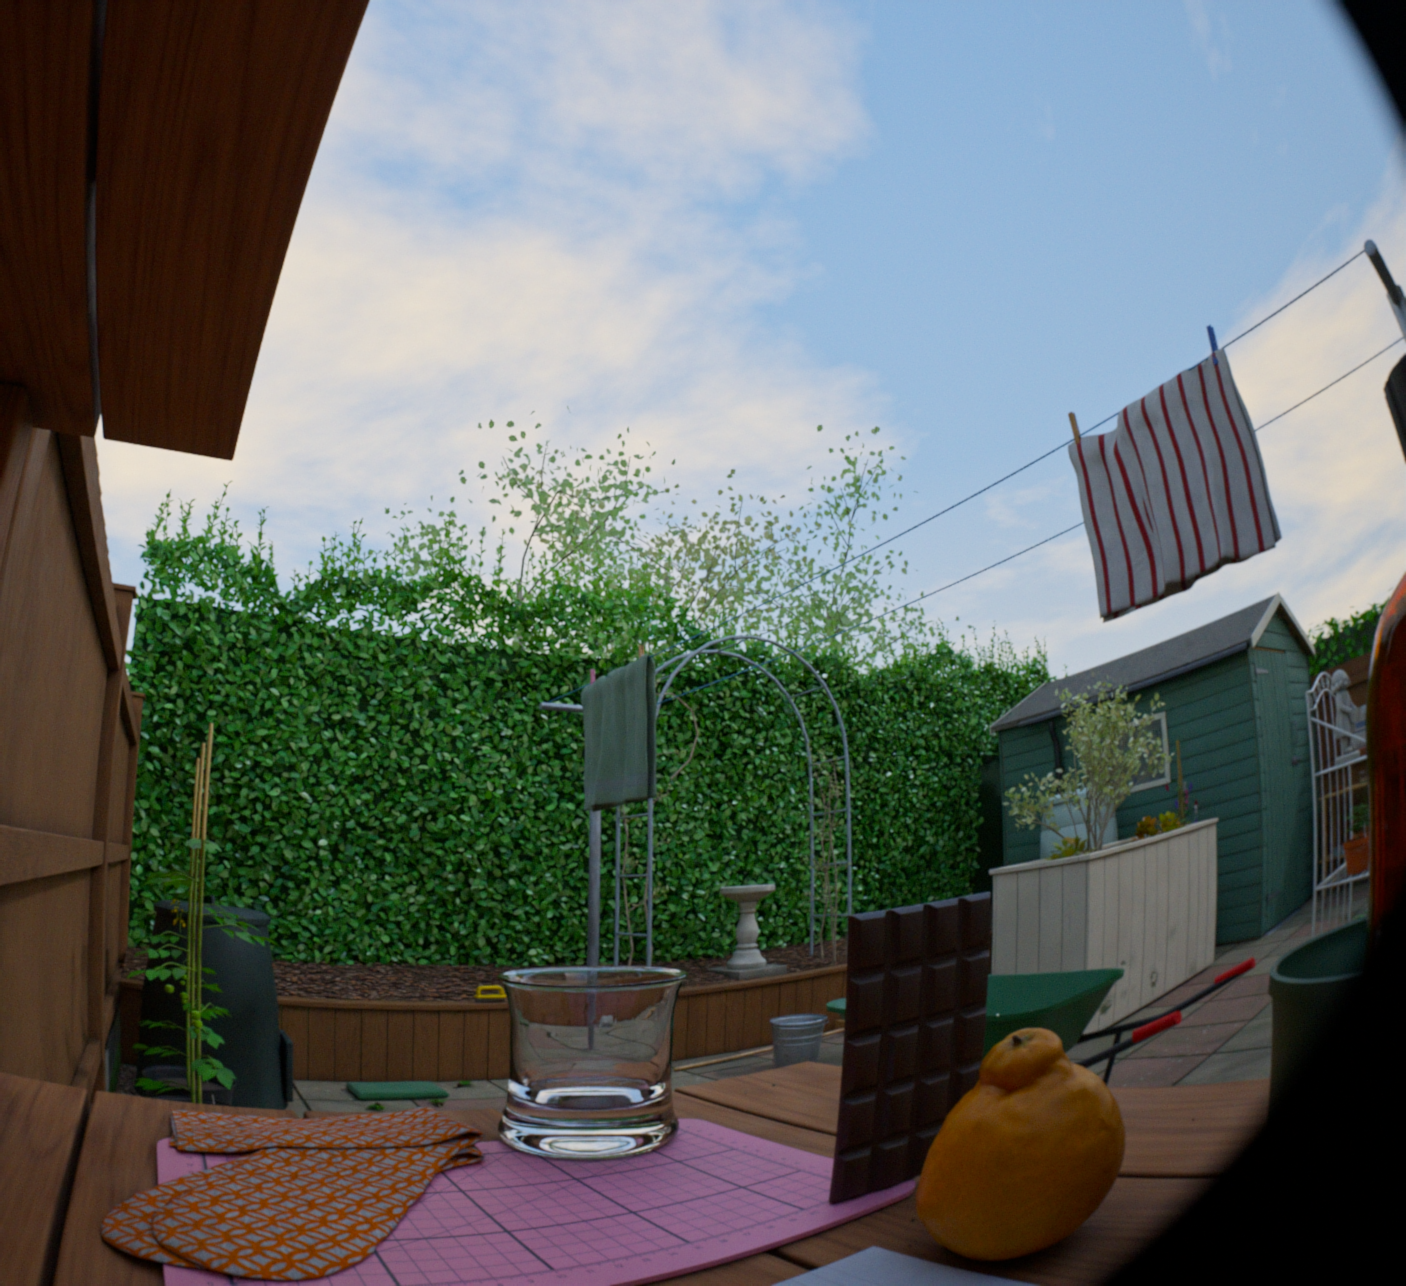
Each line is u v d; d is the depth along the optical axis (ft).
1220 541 3.290
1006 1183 0.507
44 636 4.154
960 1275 0.493
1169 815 12.177
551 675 17.820
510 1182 0.955
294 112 0.893
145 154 0.936
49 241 1.069
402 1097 10.206
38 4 0.707
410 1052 11.510
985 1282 0.460
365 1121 1.186
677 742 18.223
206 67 0.822
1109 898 9.839
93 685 6.940
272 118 0.899
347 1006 11.446
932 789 20.499
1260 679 13.279
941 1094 0.830
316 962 14.072
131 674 14.987
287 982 12.551
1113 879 9.990
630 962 14.496
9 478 1.396
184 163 0.956
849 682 20.642
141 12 0.741
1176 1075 6.001
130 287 1.177
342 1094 10.239
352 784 15.876
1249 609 15.003
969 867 19.753
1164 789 14.651
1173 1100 0.746
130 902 13.521
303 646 16.047
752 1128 1.181
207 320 1.260
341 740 15.679
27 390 1.434
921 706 20.956
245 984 9.390
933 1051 0.853
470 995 13.063
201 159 0.952
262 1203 0.770
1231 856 12.358
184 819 14.327
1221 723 13.575
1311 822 13.079
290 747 15.503
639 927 16.397
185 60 0.810
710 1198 0.850
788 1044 11.304
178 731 14.669
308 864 14.671
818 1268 0.611
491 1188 0.929
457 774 16.328
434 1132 1.100
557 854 16.677
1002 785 19.392
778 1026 11.523
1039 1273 0.440
